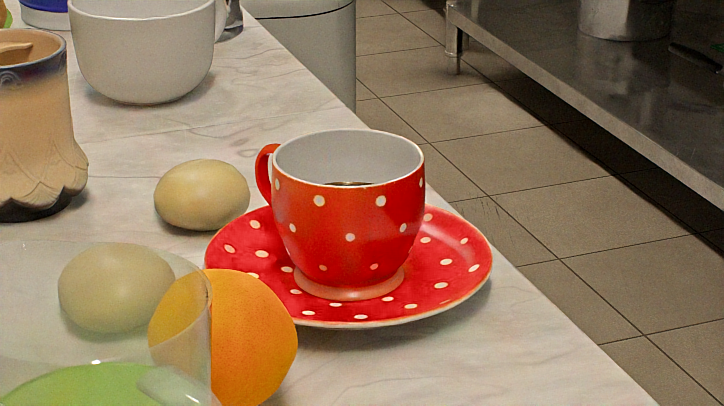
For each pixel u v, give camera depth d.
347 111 1.030
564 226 2.790
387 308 0.747
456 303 0.730
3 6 0.987
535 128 3.250
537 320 0.756
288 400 0.687
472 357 0.722
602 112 2.868
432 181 2.984
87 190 0.906
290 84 1.081
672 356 2.349
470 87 3.491
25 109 0.833
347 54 1.953
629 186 2.961
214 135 0.989
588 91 2.951
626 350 2.366
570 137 3.201
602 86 2.978
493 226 2.790
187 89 1.036
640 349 2.369
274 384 0.658
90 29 1.001
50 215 0.871
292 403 0.684
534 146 3.154
